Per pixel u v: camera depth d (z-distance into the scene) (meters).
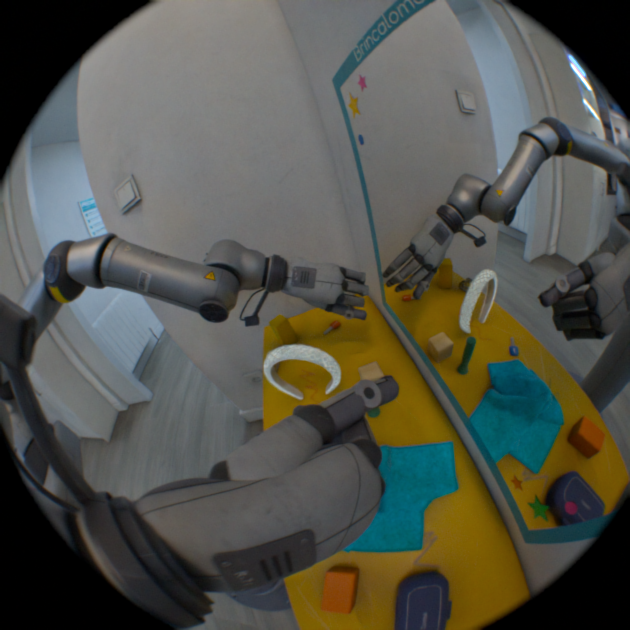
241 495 0.051
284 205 0.511
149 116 0.262
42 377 0.441
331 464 0.073
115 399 1.119
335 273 0.356
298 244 0.579
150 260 0.215
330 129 0.376
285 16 0.168
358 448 0.086
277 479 0.062
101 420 0.933
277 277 0.337
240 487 0.054
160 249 0.477
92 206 1.093
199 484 0.051
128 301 1.543
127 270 0.195
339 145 0.374
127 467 0.745
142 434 0.980
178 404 1.168
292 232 0.556
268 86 0.322
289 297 0.663
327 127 0.386
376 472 0.080
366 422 0.121
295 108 0.373
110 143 0.247
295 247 0.581
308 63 0.268
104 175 0.292
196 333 0.654
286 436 0.080
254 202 0.488
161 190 0.395
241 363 0.769
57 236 0.666
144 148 0.311
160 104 0.255
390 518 0.203
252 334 0.708
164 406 1.171
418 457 0.267
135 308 1.732
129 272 0.197
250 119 0.365
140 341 1.592
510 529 0.108
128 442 0.920
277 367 0.500
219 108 0.325
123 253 0.190
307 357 0.330
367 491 0.072
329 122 0.359
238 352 0.737
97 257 0.163
